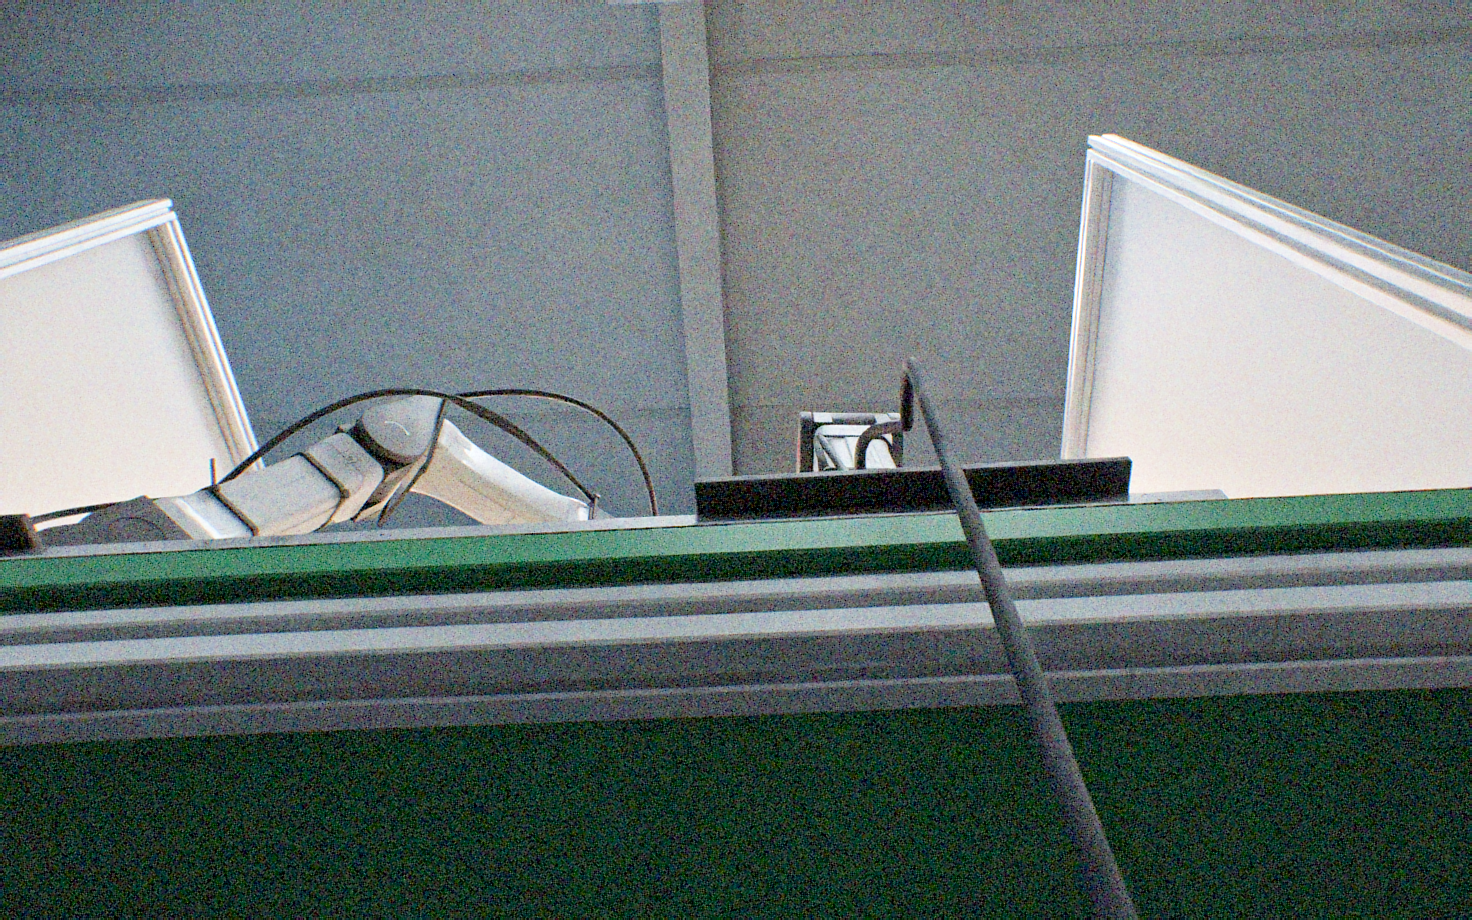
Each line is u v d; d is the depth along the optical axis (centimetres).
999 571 23.5
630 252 312.1
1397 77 283.3
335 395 337.9
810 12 277.5
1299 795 41.6
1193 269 101.7
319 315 323.9
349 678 34.2
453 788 42.2
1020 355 326.7
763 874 44.5
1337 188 298.6
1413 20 276.2
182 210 307.7
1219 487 98.3
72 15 281.3
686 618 34.1
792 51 282.6
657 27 280.1
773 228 307.6
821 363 329.3
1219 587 34.7
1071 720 39.7
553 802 42.5
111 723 35.4
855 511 40.7
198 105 292.3
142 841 44.1
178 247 132.7
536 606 35.6
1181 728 39.9
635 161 298.3
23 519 42.4
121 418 123.8
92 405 118.9
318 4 278.5
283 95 290.2
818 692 34.1
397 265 315.2
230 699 35.4
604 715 34.8
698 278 289.2
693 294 291.6
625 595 35.7
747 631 33.2
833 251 310.9
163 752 41.5
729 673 34.9
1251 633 32.6
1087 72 283.9
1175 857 43.5
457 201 305.0
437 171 300.6
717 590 35.6
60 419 113.7
